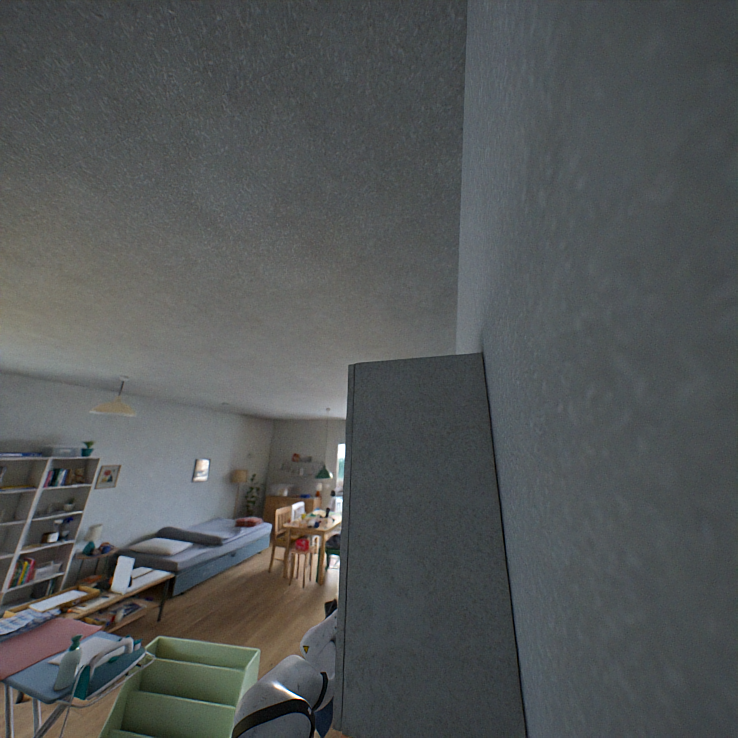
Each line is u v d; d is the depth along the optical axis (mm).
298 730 459
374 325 1725
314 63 559
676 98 90
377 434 611
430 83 587
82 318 1703
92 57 557
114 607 2978
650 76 100
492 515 501
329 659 686
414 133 679
